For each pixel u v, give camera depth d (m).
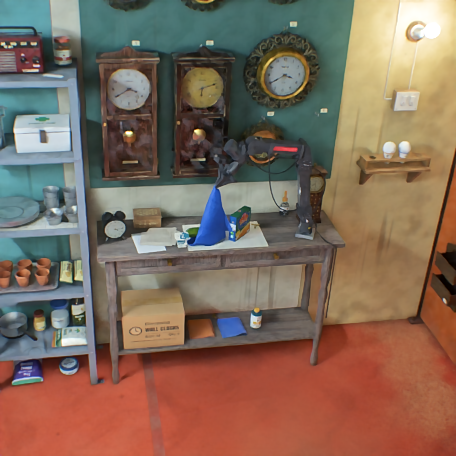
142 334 3.168
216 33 2.802
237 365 3.420
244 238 3.039
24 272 3.019
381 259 3.581
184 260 2.989
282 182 3.234
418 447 2.979
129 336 3.160
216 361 3.441
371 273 3.617
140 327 3.145
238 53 2.862
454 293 3.404
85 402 3.146
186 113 2.841
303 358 3.489
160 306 3.183
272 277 3.511
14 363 3.328
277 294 3.574
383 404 3.211
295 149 2.839
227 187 3.194
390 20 2.923
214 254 2.942
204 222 2.904
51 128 2.642
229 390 3.255
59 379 3.277
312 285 3.586
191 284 3.440
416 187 3.389
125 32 2.733
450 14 2.958
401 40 2.978
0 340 3.188
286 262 3.090
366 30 2.926
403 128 3.204
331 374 3.387
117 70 2.726
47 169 2.984
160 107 2.920
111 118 2.790
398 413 3.162
